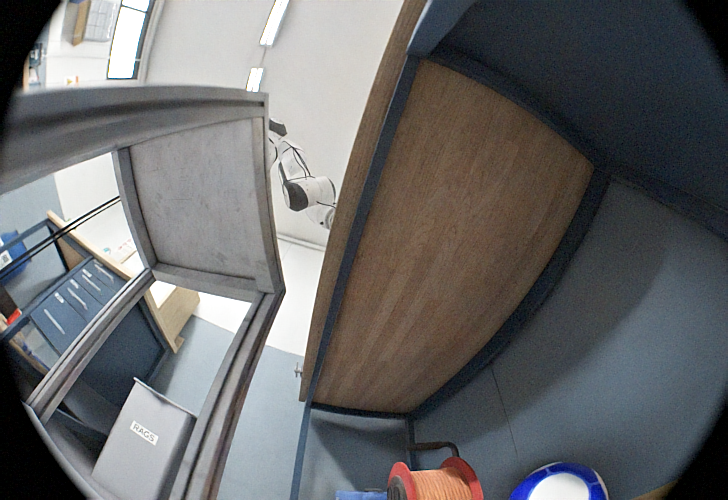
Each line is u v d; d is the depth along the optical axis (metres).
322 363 0.808
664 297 0.208
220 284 0.409
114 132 0.070
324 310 0.661
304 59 1.665
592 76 0.159
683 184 0.152
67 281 0.408
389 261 0.578
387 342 0.732
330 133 2.021
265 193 0.350
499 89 0.357
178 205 0.362
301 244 2.450
